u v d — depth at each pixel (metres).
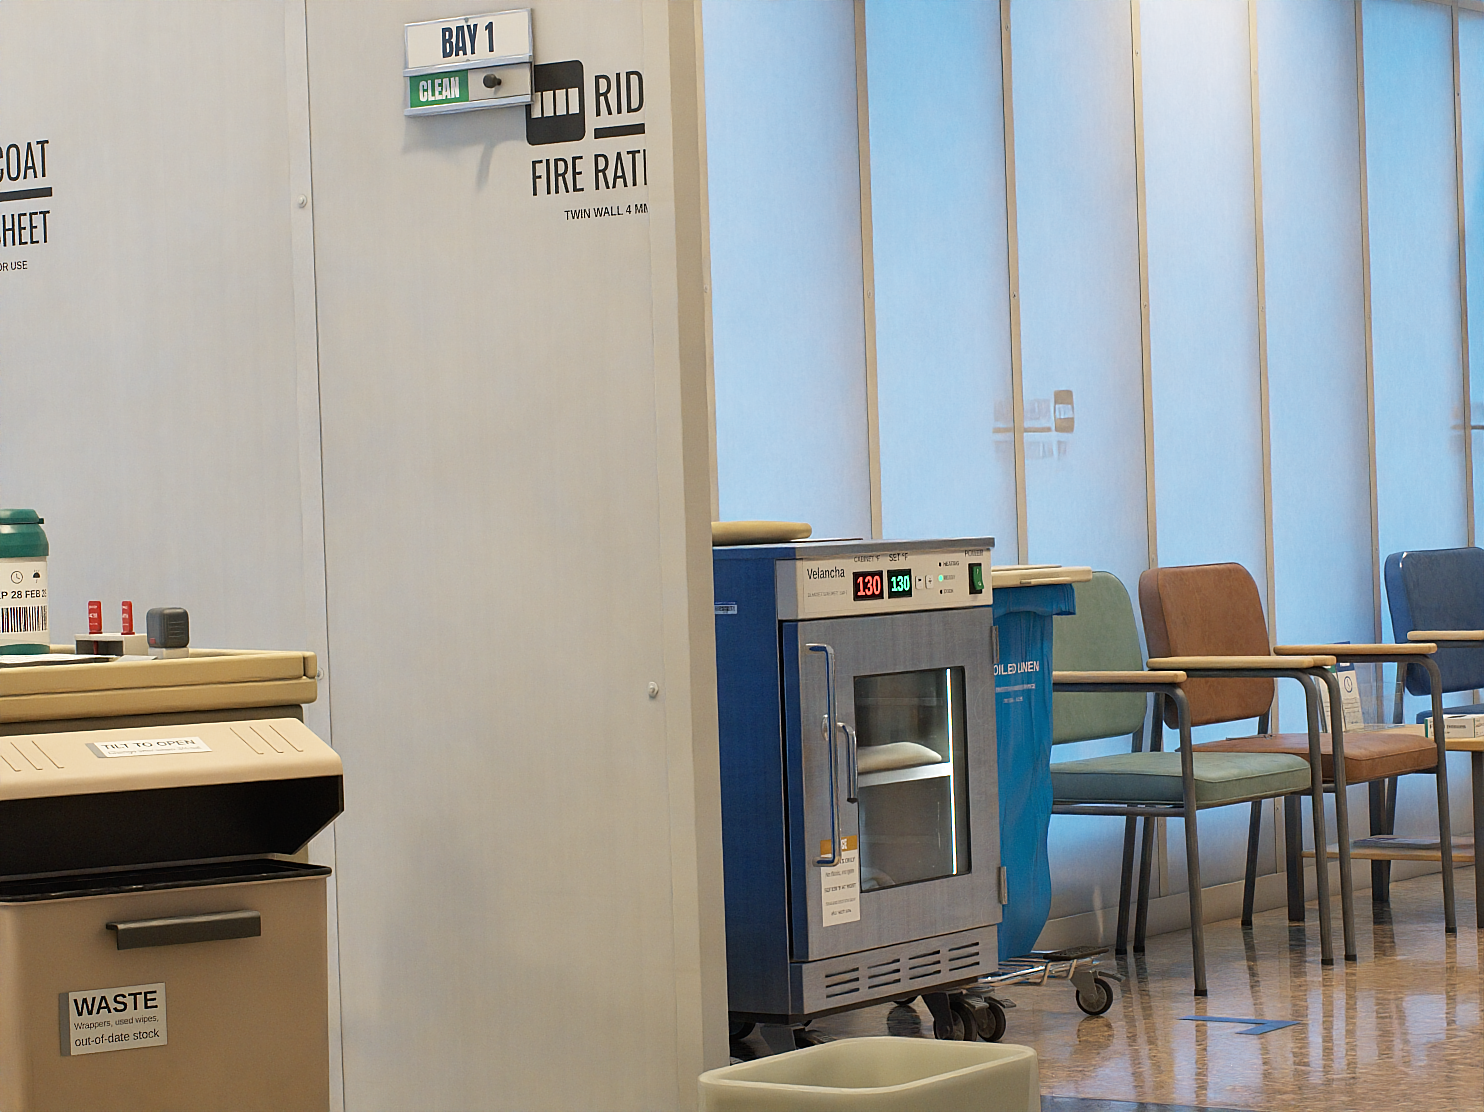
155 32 4.999
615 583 4.586
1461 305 10.425
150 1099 3.707
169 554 5.014
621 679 4.585
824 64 7.949
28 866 3.804
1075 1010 7.716
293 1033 3.791
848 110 8.018
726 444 7.640
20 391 5.163
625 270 4.563
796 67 7.867
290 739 3.840
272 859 3.928
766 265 7.766
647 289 4.544
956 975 7.047
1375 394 9.994
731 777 6.723
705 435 4.556
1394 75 10.125
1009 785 7.481
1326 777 8.435
